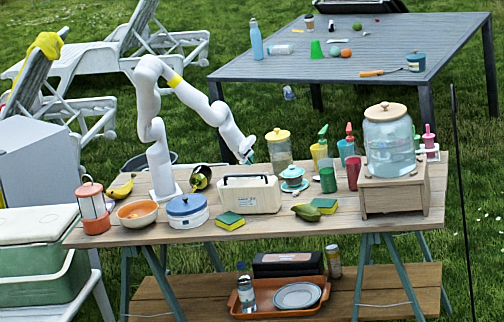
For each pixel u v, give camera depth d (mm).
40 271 3903
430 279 3881
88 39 9755
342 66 5353
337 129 6464
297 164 4034
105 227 3632
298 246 4907
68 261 3887
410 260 4644
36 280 3836
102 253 5044
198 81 7767
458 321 4073
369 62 5365
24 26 10692
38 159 4518
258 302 3870
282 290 3900
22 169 4456
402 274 3514
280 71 5410
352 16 6409
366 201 3429
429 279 3882
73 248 3587
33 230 3888
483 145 5886
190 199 3647
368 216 3484
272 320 3736
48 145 4553
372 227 3406
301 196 3722
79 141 6066
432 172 3784
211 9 10287
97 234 3626
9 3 12125
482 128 6094
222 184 3618
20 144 4479
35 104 6782
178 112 7195
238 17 9763
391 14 6322
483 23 5900
